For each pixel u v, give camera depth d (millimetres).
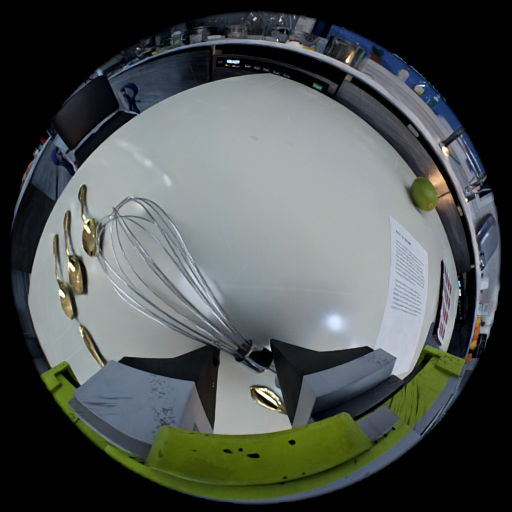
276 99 170
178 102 144
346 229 130
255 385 94
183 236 108
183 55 195
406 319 125
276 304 109
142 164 115
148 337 90
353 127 189
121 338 84
